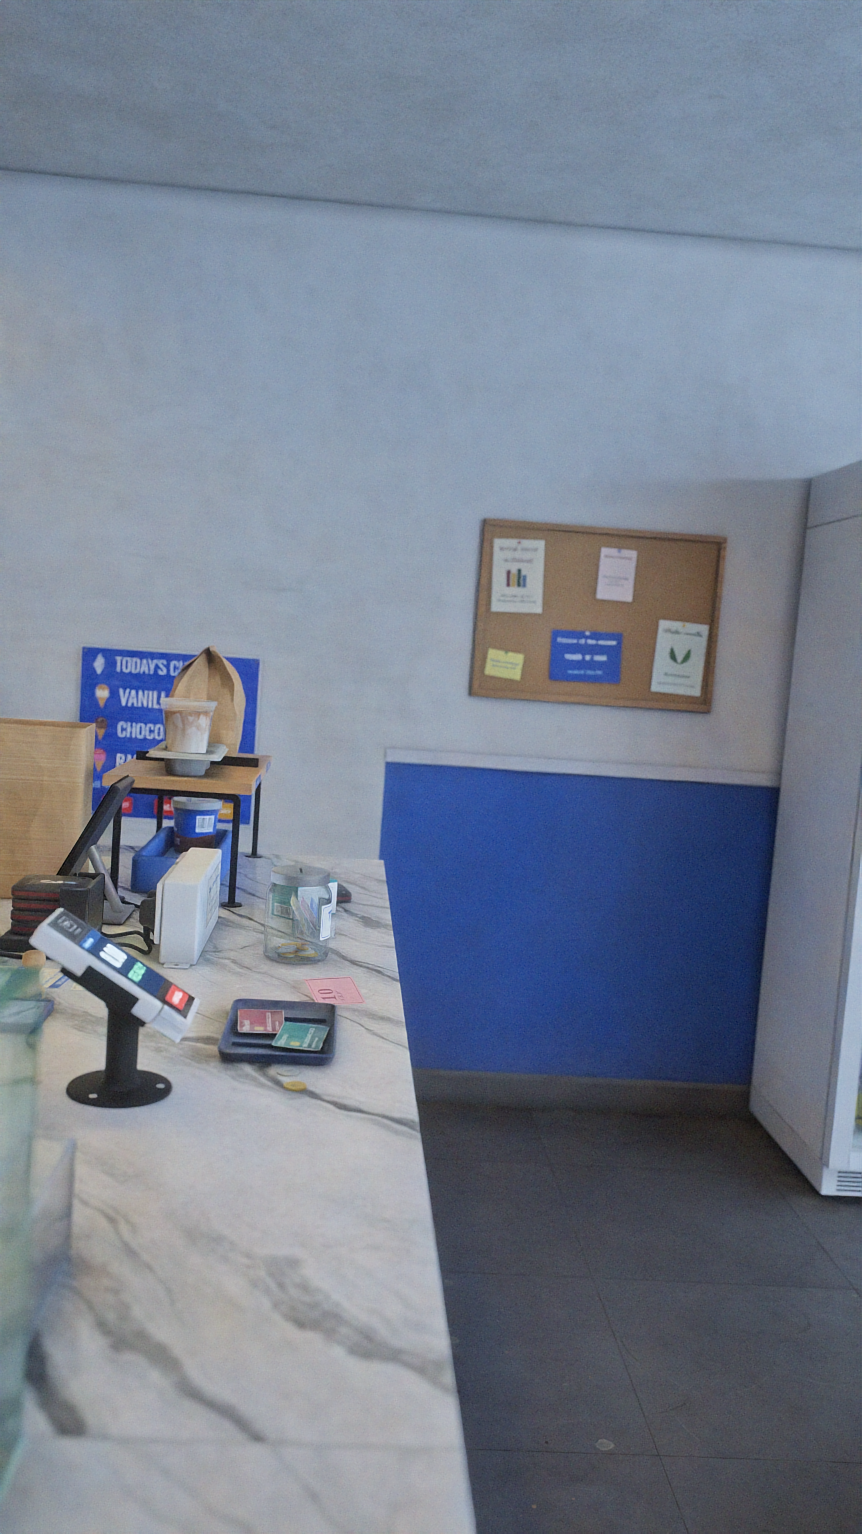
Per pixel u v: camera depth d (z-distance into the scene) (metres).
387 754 3.628
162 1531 0.642
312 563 3.572
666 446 3.596
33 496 3.510
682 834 3.712
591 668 3.634
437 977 3.713
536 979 3.731
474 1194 3.130
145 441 3.513
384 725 3.630
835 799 3.277
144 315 3.479
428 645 3.614
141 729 3.583
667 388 3.580
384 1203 1.031
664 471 3.603
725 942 3.753
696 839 3.716
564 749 3.667
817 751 3.424
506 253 3.518
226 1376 0.777
